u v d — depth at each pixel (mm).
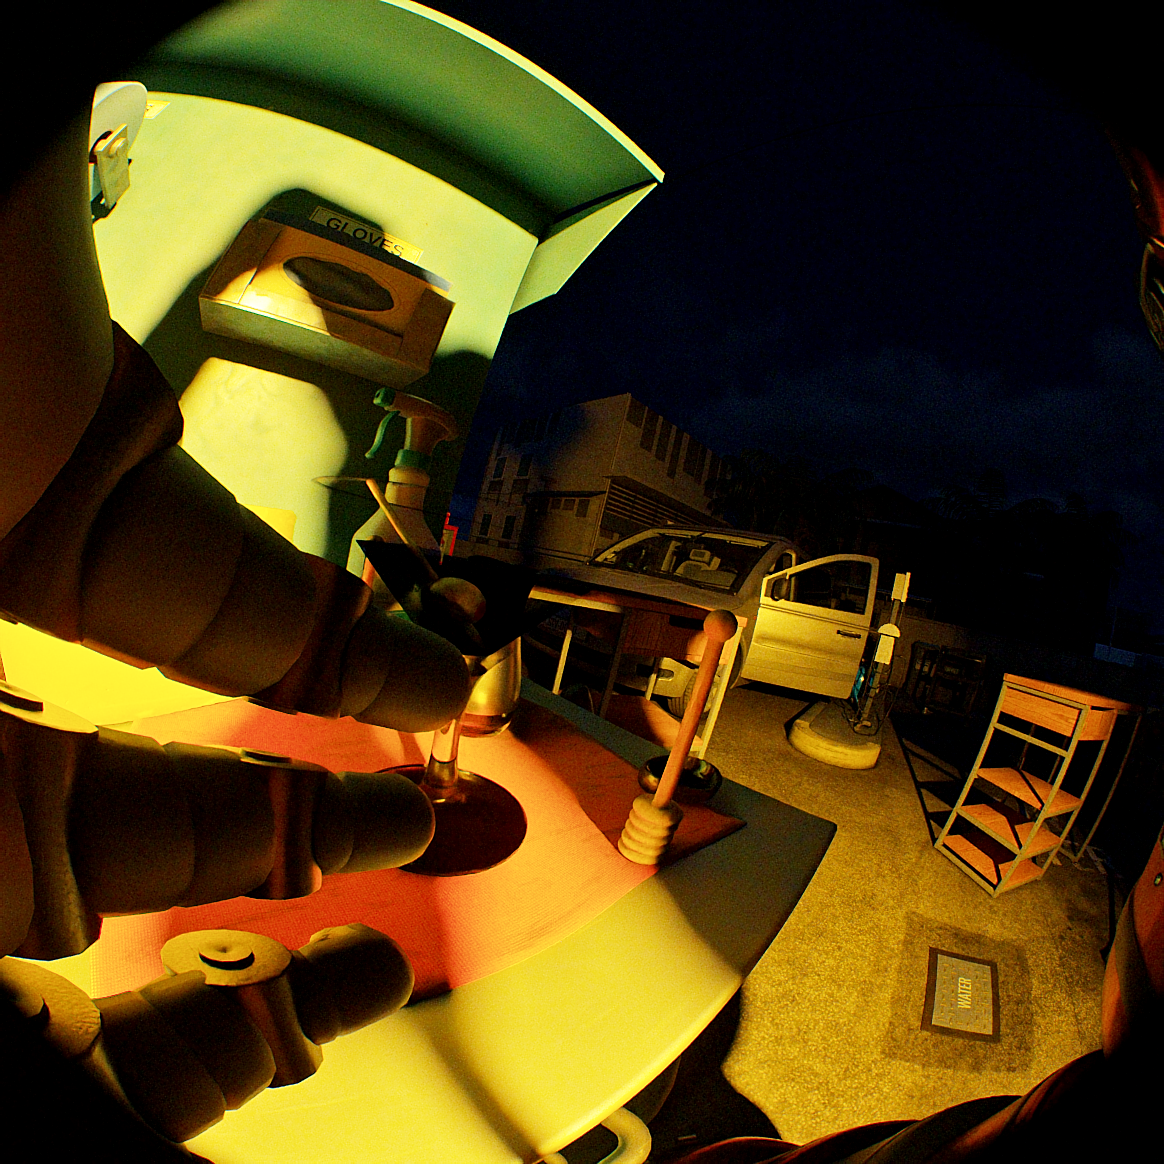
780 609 3275
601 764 226
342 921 78
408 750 192
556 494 13703
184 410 257
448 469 486
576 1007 69
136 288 168
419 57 142
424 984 66
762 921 109
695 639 1359
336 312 283
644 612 1279
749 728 3057
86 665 91
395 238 343
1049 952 414
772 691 4589
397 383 393
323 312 268
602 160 328
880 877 1166
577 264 409
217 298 197
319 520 389
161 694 130
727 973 84
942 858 1238
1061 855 968
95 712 94
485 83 198
